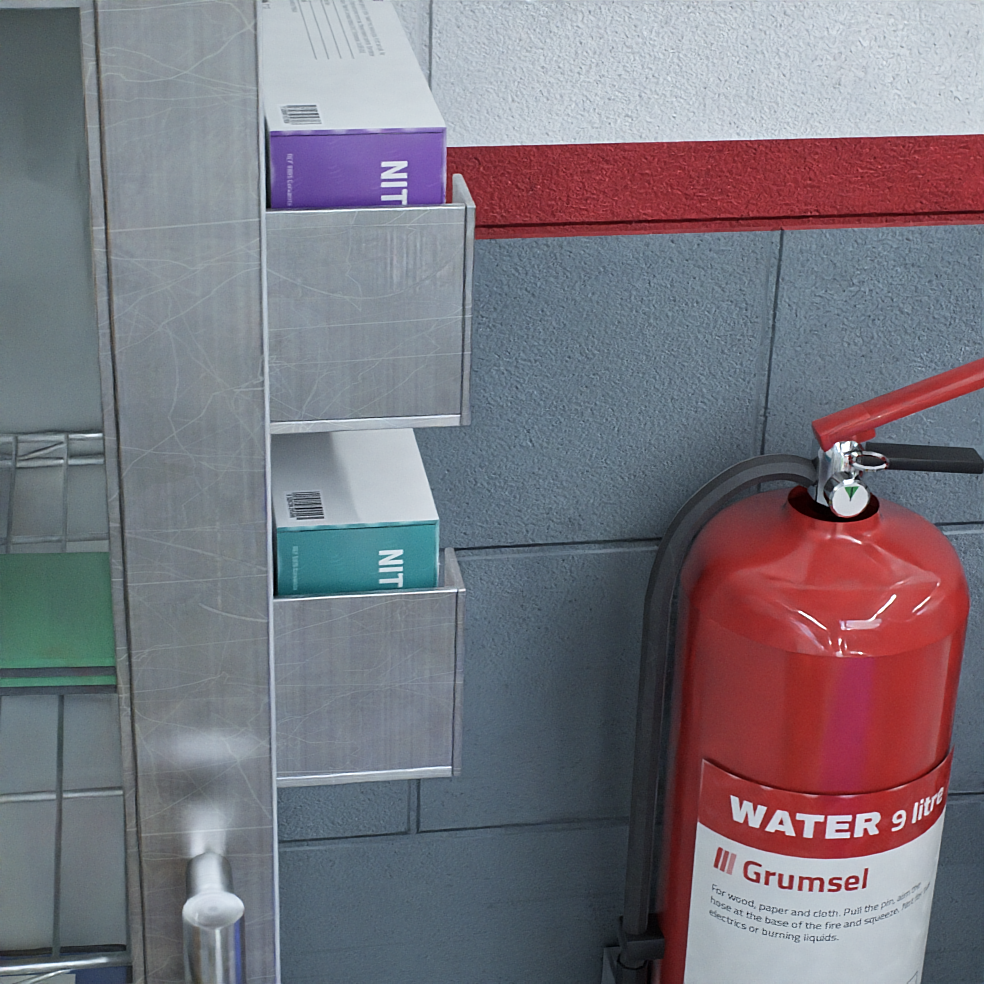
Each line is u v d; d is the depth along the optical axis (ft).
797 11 4.461
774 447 4.903
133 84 2.330
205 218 2.408
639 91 4.484
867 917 4.661
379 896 5.285
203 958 2.607
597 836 5.305
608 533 4.935
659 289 4.688
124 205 2.388
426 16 4.347
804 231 4.680
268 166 3.023
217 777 2.733
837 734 4.441
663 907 4.912
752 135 4.565
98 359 2.479
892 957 4.759
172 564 2.591
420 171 3.034
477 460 4.803
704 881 4.710
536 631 5.021
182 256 2.424
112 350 2.476
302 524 3.253
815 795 4.498
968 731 5.337
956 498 5.036
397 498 3.333
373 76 3.197
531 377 4.734
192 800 2.742
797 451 4.916
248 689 2.683
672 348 4.755
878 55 4.529
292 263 3.028
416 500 3.329
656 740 4.708
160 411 2.502
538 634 5.025
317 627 3.291
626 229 4.615
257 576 2.616
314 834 5.175
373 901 5.288
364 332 3.090
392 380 3.130
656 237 4.633
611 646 5.070
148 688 2.661
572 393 4.766
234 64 2.337
